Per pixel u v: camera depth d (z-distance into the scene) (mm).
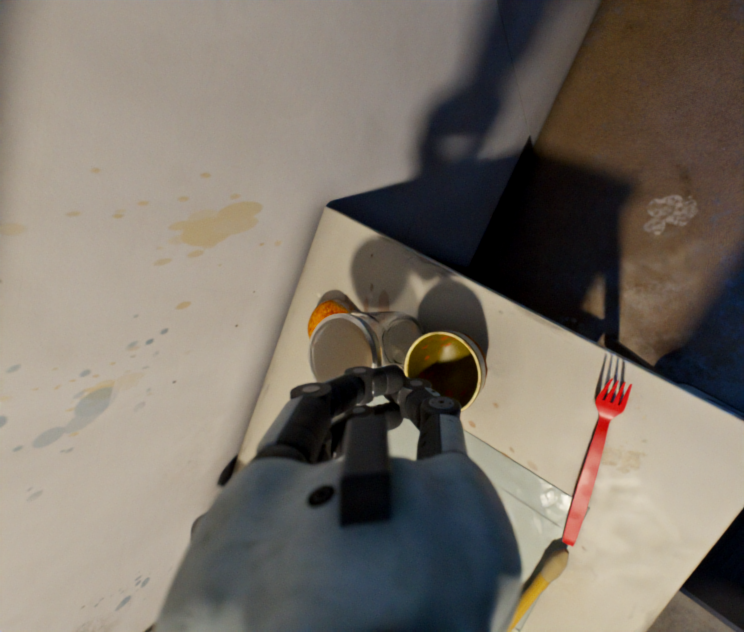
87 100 241
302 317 491
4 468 301
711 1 961
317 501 94
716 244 979
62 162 245
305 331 490
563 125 1129
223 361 455
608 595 343
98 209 273
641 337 1065
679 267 1017
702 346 1003
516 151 1045
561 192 1140
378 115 486
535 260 1183
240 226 384
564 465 354
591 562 348
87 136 249
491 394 383
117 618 511
